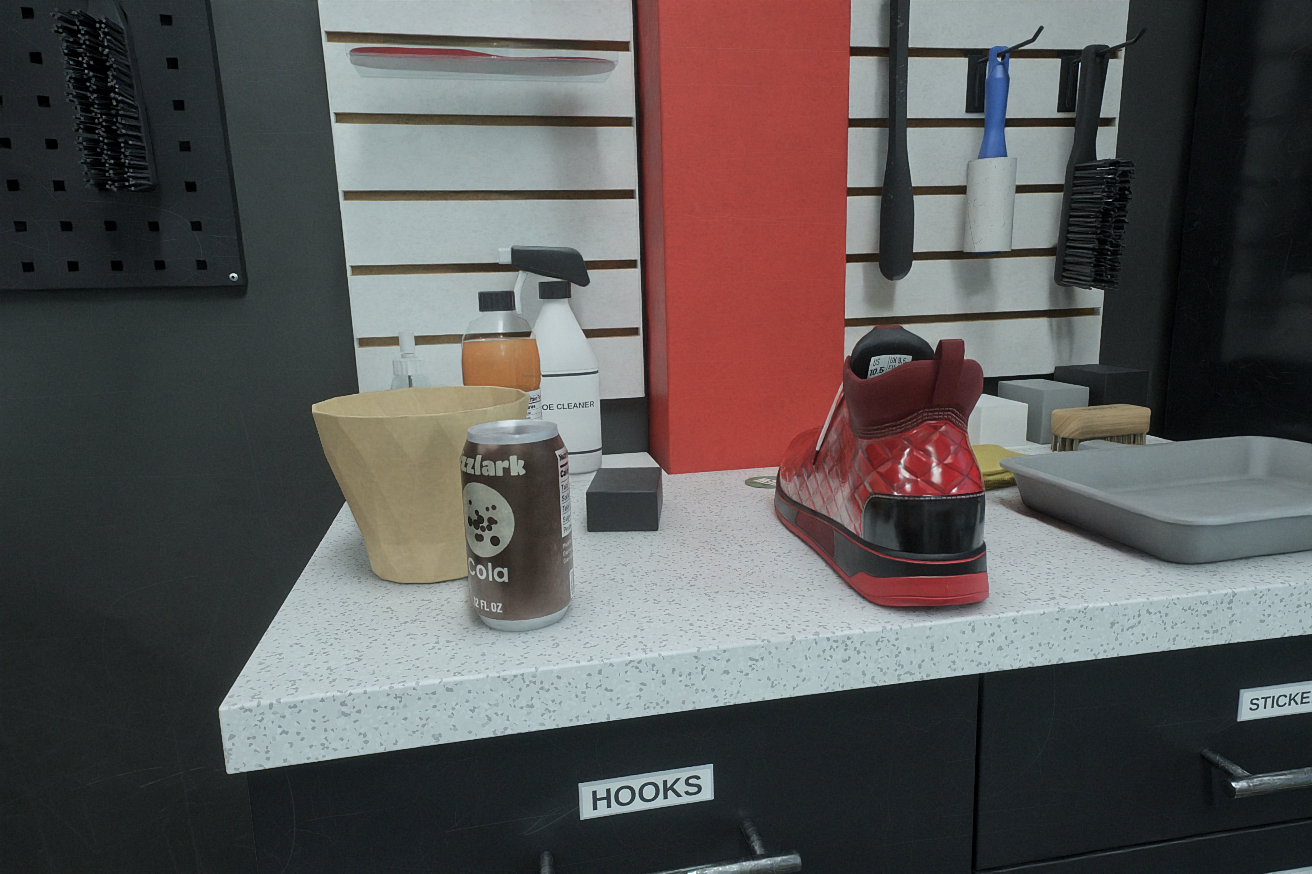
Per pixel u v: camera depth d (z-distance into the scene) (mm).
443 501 582
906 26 939
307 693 452
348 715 455
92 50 755
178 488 931
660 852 538
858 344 596
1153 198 1108
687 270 880
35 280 851
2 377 879
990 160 964
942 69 999
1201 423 1077
